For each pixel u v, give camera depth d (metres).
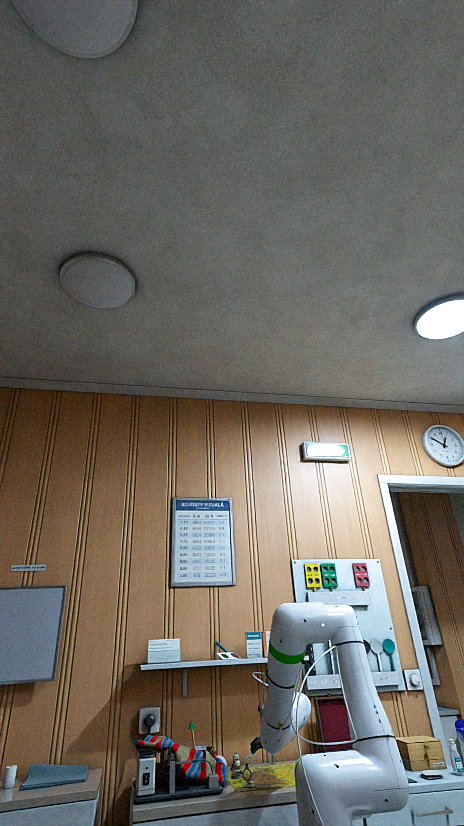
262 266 1.888
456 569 3.971
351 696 1.394
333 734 2.018
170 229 1.705
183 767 1.639
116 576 2.208
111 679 2.015
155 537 2.328
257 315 2.162
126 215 1.644
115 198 1.582
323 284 1.999
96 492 2.376
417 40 1.224
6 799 1.528
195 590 2.248
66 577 2.164
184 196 1.586
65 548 2.222
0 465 2.347
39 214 1.627
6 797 1.551
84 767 1.791
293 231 1.739
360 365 2.592
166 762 1.695
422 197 1.638
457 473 2.875
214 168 1.501
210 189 1.567
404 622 2.379
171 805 1.493
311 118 1.378
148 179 1.525
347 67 1.267
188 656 2.111
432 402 3.035
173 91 1.297
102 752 1.896
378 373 2.678
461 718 3.452
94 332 2.220
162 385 2.685
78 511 2.314
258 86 1.296
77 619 2.096
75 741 1.895
